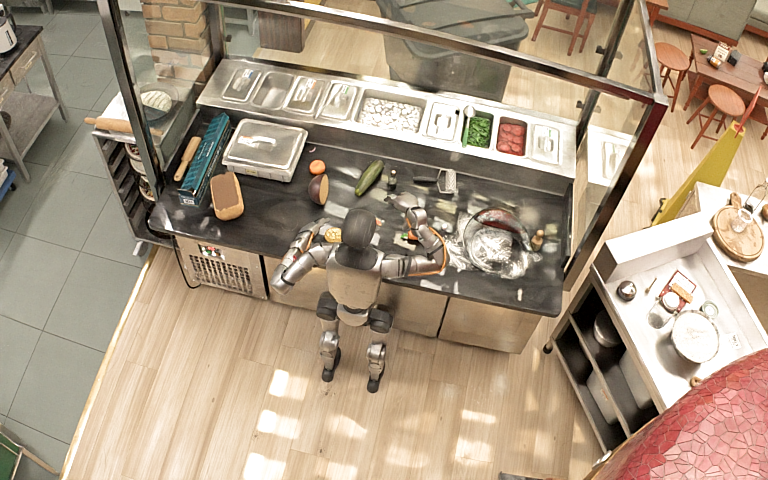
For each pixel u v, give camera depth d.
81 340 3.167
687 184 3.429
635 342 2.469
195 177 2.599
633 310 2.558
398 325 3.201
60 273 3.391
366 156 2.901
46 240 3.512
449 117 2.910
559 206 2.822
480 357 3.323
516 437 3.075
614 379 2.797
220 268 3.206
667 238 2.585
